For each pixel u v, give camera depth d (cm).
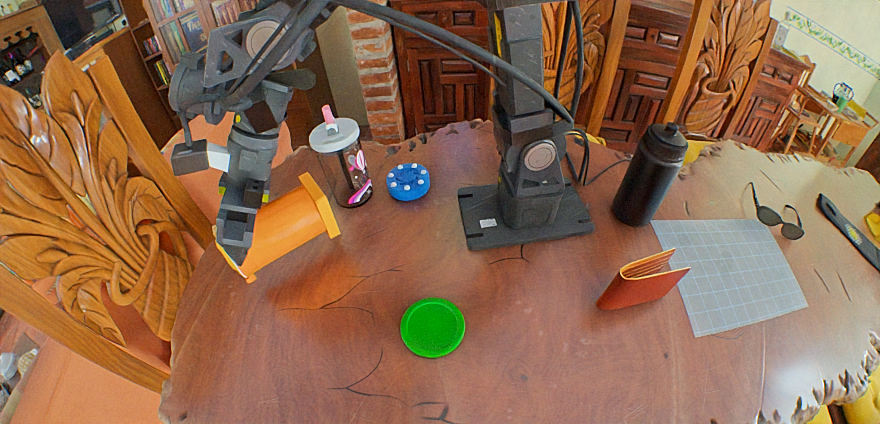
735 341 31.2
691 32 78.1
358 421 30.0
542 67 28.7
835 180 53.3
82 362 32.7
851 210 44.1
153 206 50.5
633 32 120.4
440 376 33.6
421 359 35.1
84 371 32.6
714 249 42.2
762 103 131.3
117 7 108.8
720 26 72.7
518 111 31.8
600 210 49.8
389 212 51.6
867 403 25.9
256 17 20.5
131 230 44.5
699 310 35.5
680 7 115.1
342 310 39.8
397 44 136.3
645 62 129.8
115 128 38.3
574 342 35.2
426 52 139.1
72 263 29.5
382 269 44.1
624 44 126.0
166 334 51.6
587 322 36.8
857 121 106.2
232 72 22.9
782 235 42.2
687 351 31.9
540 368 33.4
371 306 40.1
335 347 36.2
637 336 34.6
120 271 40.9
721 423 24.3
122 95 38.3
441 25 128.5
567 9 24.9
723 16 69.6
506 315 38.5
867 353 20.7
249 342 36.2
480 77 148.1
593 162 58.5
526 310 38.7
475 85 152.9
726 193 51.2
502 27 26.1
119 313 46.6
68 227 28.9
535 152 35.8
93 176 34.3
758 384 25.9
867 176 54.8
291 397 31.5
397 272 43.7
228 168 29.8
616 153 60.6
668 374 30.4
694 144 104.8
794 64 103.9
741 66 81.9
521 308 39.0
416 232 48.5
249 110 25.9
